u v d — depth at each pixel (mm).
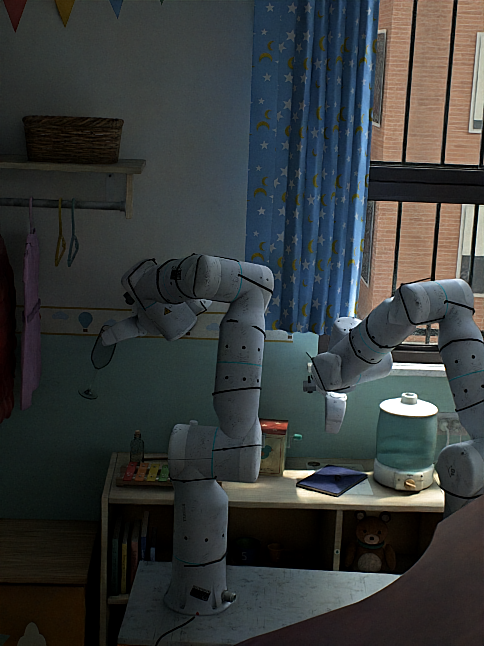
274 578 2751
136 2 3075
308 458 3365
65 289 3249
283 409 3355
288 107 3024
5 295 3040
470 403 2548
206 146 3170
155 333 3045
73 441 3354
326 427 3062
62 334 3278
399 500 3070
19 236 3209
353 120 3011
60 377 3308
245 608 2594
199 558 2534
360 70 2973
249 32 3103
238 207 3212
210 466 2484
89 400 3327
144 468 3147
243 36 3105
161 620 2521
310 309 3137
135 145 3162
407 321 2591
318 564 3348
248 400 2505
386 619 1281
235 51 3113
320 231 3082
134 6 3077
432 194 3254
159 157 3172
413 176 3246
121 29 3089
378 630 1255
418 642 1232
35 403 3323
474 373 2554
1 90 3115
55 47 3094
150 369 3312
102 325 3276
